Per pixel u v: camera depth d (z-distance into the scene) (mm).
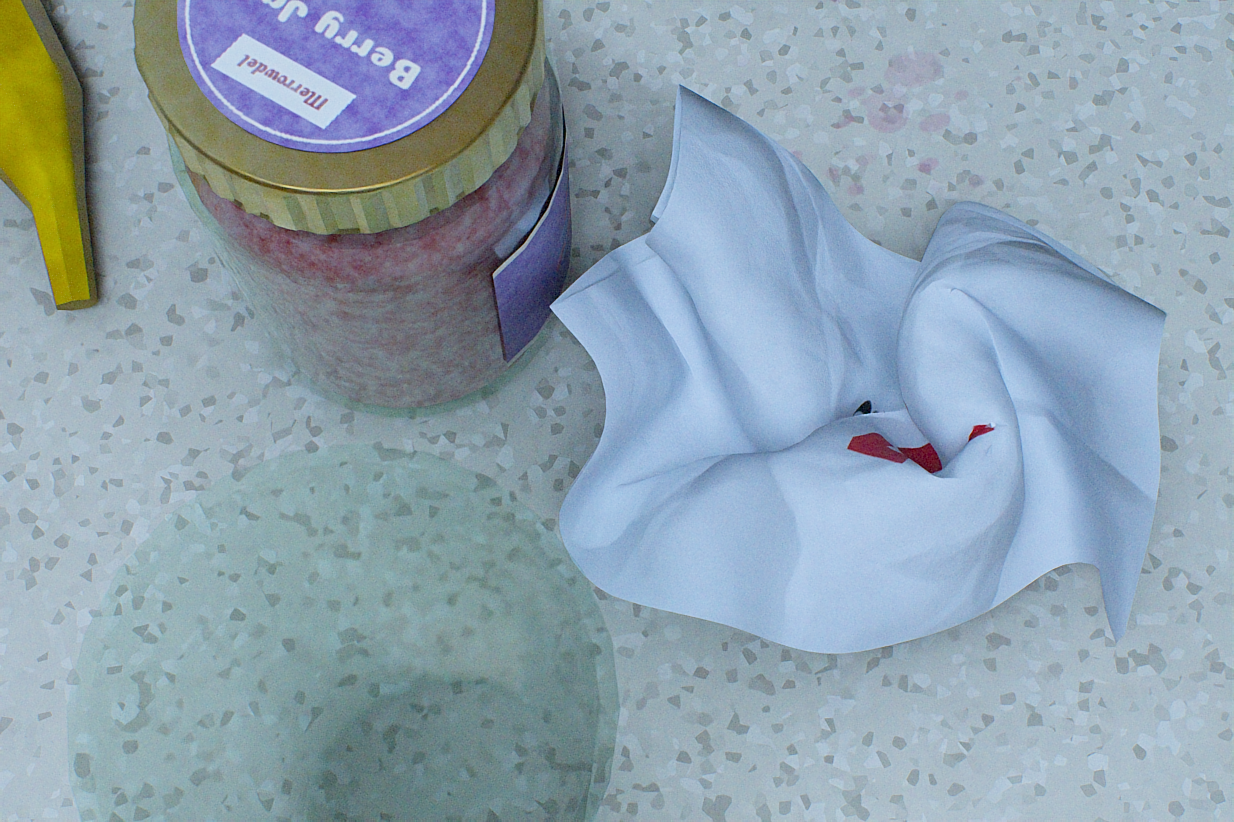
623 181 411
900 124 416
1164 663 378
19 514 386
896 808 369
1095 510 358
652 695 375
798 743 372
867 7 425
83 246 393
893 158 413
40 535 385
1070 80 419
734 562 352
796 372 362
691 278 355
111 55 420
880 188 411
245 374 396
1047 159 413
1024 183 411
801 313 368
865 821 368
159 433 392
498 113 292
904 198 410
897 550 341
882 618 347
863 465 339
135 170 411
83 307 397
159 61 294
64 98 395
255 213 303
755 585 349
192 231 406
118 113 415
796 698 375
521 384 396
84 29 422
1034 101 418
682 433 389
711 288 353
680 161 351
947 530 340
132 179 410
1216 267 405
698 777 370
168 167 411
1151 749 373
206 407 394
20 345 398
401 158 289
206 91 292
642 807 368
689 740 372
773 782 370
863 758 372
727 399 384
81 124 403
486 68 294
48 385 395
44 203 392
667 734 373
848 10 425
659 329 382
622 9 424
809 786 370
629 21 423
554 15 424
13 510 387
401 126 290
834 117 416
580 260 405
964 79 419
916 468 336
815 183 383
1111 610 357
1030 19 424
